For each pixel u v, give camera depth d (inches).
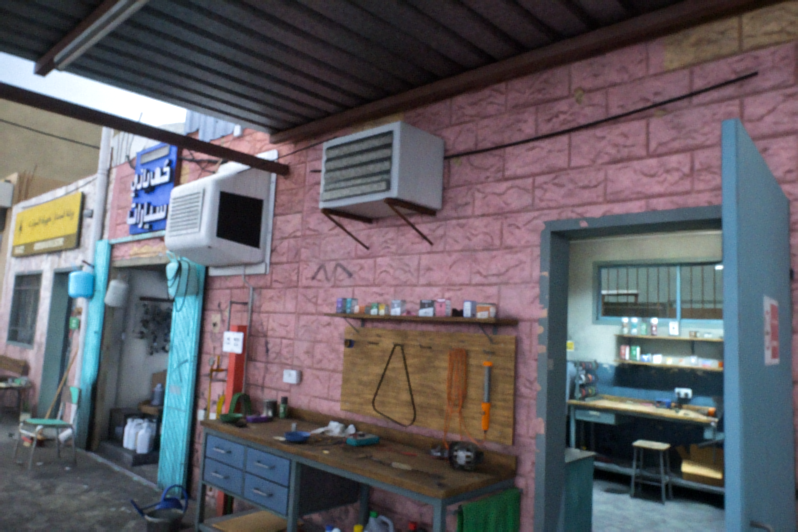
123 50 122.04
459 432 120.56
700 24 98.86
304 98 145.35
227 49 119.78
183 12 105.54
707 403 242.06
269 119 162.08
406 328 136.55
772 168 88.90
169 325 283.75
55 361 315.26
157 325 282.36
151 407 263.50
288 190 175.97
